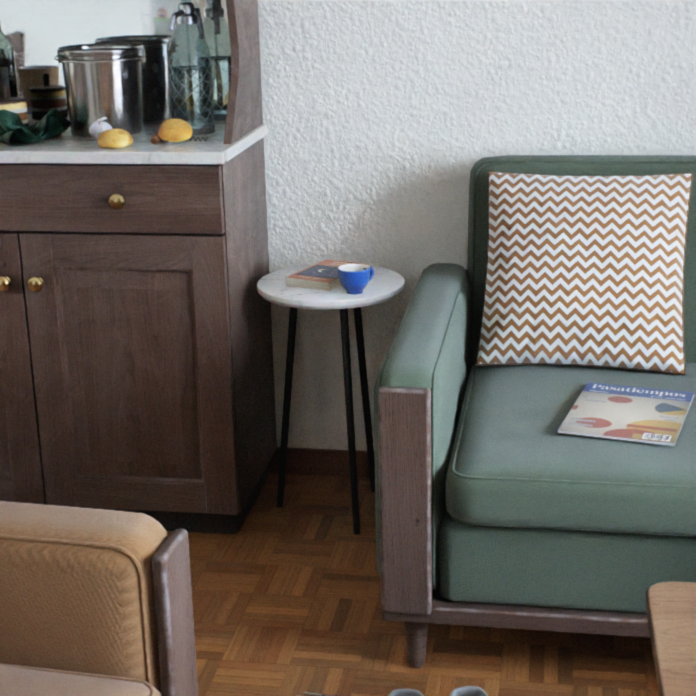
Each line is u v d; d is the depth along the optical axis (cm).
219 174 263.7
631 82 284.7
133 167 266.2
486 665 239.3
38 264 276.3
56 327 280.1
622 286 258.6
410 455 220.2
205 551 286.4
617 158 276.3
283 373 319.3
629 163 275.4
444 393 225.4
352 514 291.1
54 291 277.6
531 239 265.2
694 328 276.8
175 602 164.4
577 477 217.4
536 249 264.0
